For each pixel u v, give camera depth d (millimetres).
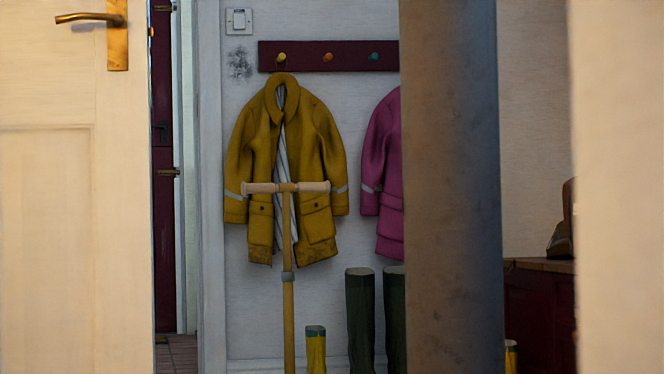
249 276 4359
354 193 4417
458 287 1979
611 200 613
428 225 1995
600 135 626
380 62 4425
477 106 1996
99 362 2661
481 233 1992
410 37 2021
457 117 1987
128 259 2667
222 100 4365
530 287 4063
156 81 7309
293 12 4407
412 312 2020
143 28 2681
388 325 4253
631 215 589
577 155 660
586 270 650
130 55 2679
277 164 4332
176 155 7295
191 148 7285
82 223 2681
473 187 1989
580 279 659
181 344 6671
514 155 4499
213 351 4322
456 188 1984
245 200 4287
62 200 2675
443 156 1987
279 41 4379
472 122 1992
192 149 7286
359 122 4427
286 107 4351
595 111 633
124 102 2676
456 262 1981
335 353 4392
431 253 1992
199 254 4381
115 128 2674
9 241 2677
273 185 3794
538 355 4001
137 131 2675
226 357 4341
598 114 629
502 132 4495
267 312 4364
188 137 7285
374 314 4257
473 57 1996
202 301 4335
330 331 4392
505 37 4507
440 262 1985
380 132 4394
